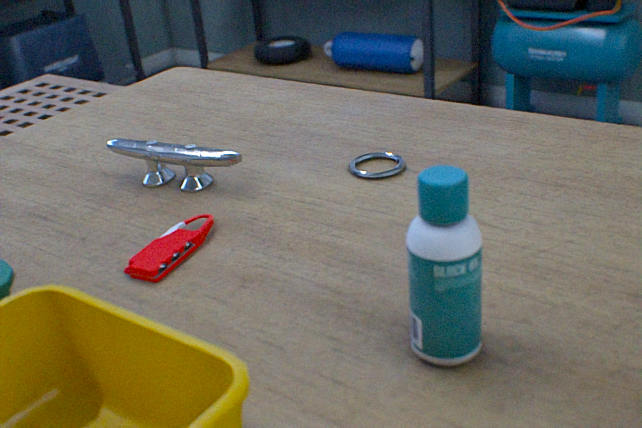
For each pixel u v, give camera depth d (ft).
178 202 2.123
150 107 2.892
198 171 2.176
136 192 2.210
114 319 1.246
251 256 1.819
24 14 11.302
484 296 1.582
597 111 8.777
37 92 4.818
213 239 1.912
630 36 8.292
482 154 2.221
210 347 1.134
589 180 2.009
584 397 1.291
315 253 1.804
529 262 1.682
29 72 10.108
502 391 1.323
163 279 1.763
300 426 1.293
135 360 1.254
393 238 1.832
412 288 1.348
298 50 10.803
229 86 3.035
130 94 3.063
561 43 8.589
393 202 2.001
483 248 1.753
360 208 1.988
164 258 1.786
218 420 1.003
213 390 1.152
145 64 13.361
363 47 9.999
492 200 1.959
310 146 2.398
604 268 1.633
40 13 11.514
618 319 1.472
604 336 1.430
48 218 2.110
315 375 1.408
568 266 1.653
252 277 1.734
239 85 3.034
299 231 1.908
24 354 1.342
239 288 1.698
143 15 13.130
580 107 9.748
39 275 1.833
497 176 2.082
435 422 1.271
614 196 1.917
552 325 1.474
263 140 2.481
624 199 1.898
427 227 1.287
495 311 1.532
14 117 4.399
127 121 2.773
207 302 1.659
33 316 1.338
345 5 11.206
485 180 2.066
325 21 11.542
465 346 1.363
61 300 1.325
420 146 2.316
